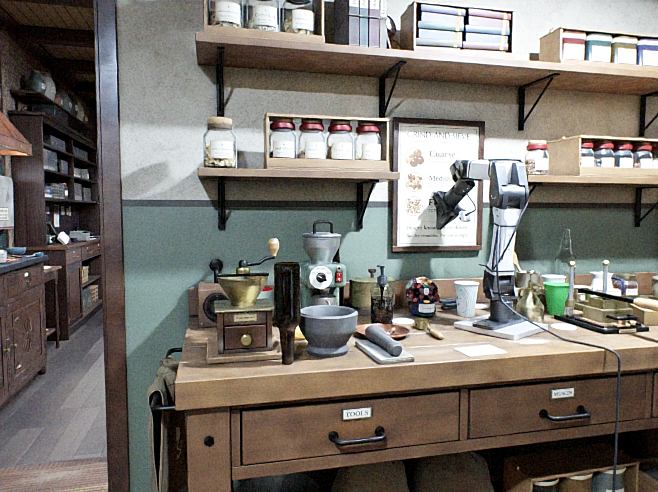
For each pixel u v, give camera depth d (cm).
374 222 174.6
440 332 138.6
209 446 102.6
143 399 160.3
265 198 165.1
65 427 275.3
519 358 115.8
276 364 109.1
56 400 314.8
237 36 137.0
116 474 158.9
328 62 153.5
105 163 151.7
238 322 112.3
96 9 149.0
